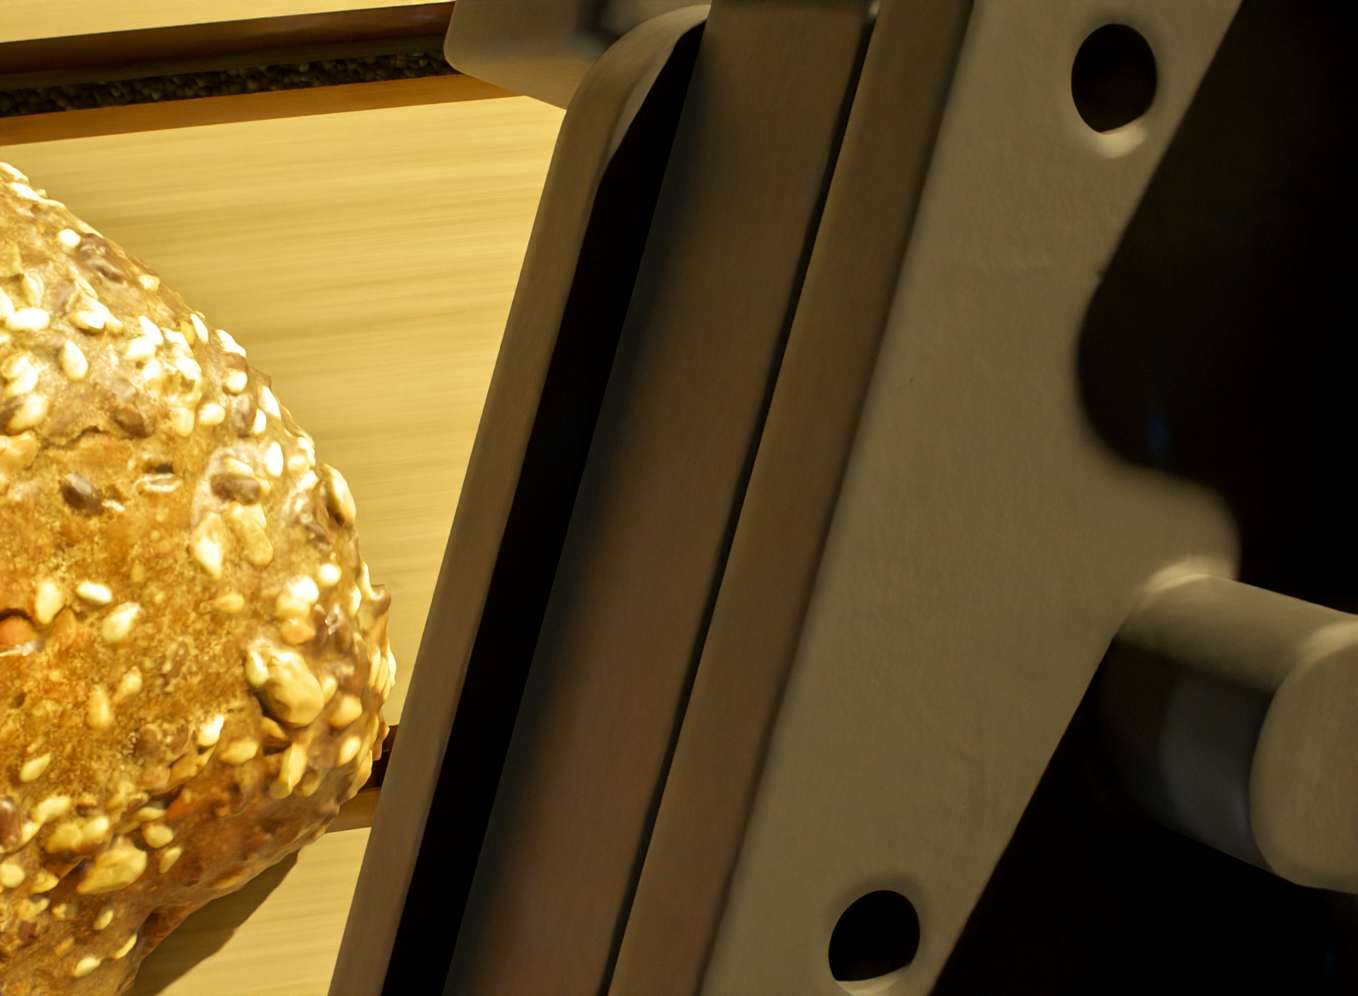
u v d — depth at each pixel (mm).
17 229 263
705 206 63
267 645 270
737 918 55
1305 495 61
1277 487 60
